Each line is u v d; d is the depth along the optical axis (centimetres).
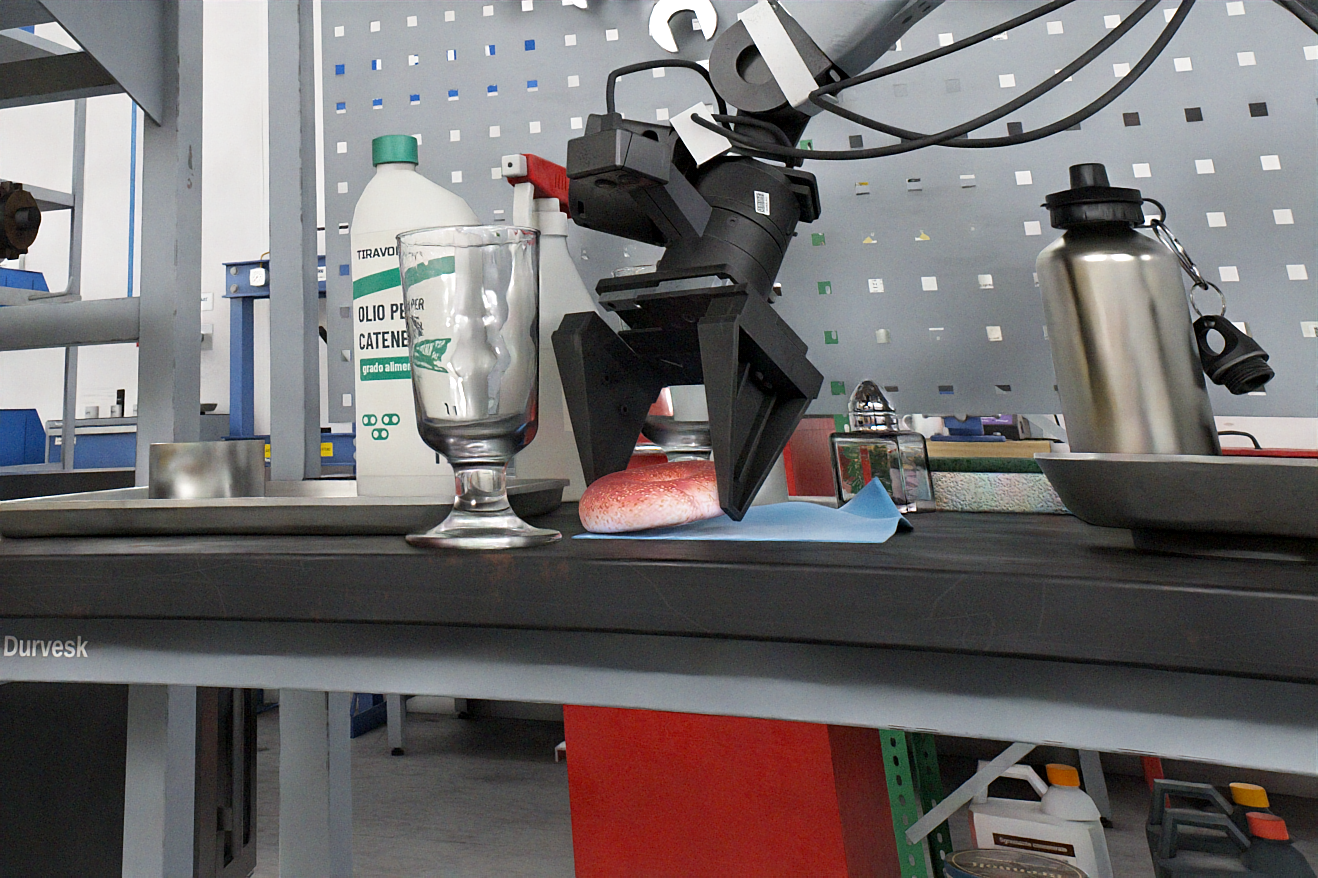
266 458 536.3
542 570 65.7
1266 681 58.8
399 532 79.6
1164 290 86.0
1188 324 86.2
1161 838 231.2
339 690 72.7
